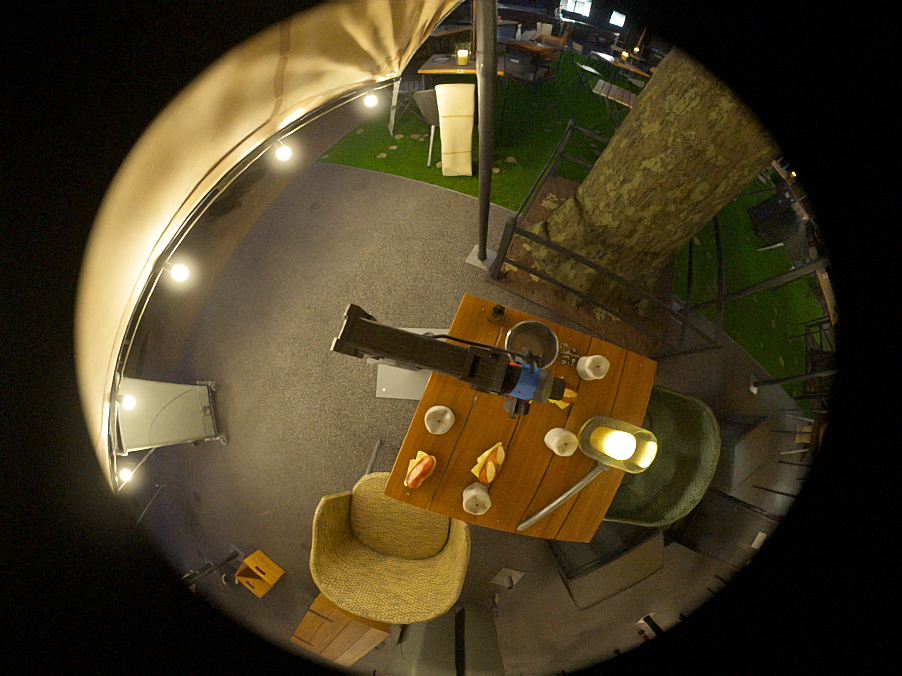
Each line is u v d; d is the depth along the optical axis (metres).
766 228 1.495
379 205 1.688
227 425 1.331
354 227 1.647
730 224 1.702
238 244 1.681
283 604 0.936
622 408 0.637
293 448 1.306
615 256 1.111
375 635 0.600
